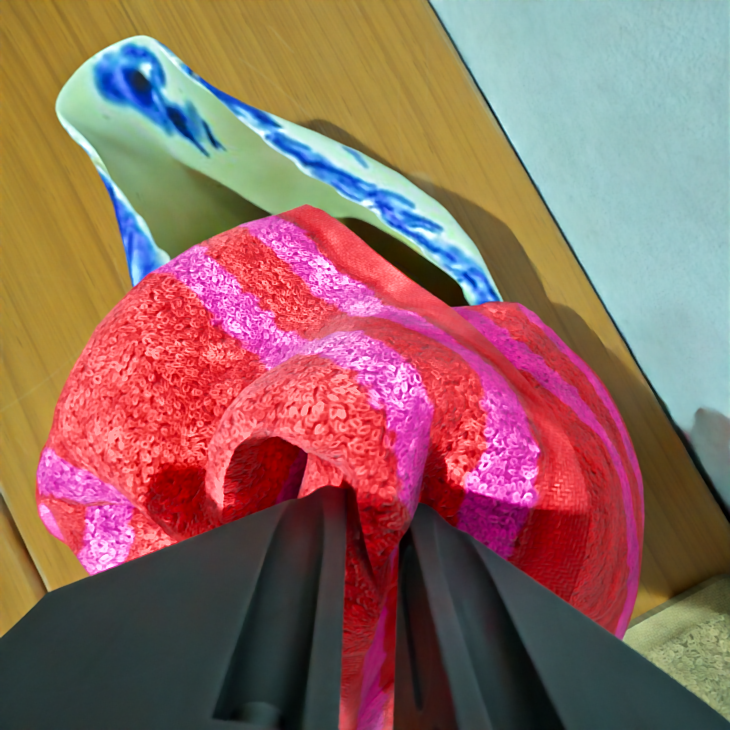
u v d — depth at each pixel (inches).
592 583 4.41
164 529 4.40
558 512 3.88
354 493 3.53
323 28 8.38
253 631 2.49
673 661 7.48
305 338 5.14
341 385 3.59
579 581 4.30
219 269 5.29
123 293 7.90
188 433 4.53
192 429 4.55
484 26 7.71
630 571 5.53
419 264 7.24
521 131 8.16
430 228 6.09
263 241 5.63
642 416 7.95
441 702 2.21
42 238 7.94
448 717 2.09
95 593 2.28
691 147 5.41
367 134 8.24
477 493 3.90
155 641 2.07
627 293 7.67
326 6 8.41
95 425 4.51
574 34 6.15
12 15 8.23
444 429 3.87
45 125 8.10
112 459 4.44
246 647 2.38
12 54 8.18
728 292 5.90
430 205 6.07
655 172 6.03
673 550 7.78
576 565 3.89
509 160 8.27
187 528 4.26
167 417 4.52
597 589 4.55
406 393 3.64
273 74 8.28
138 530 5.25
